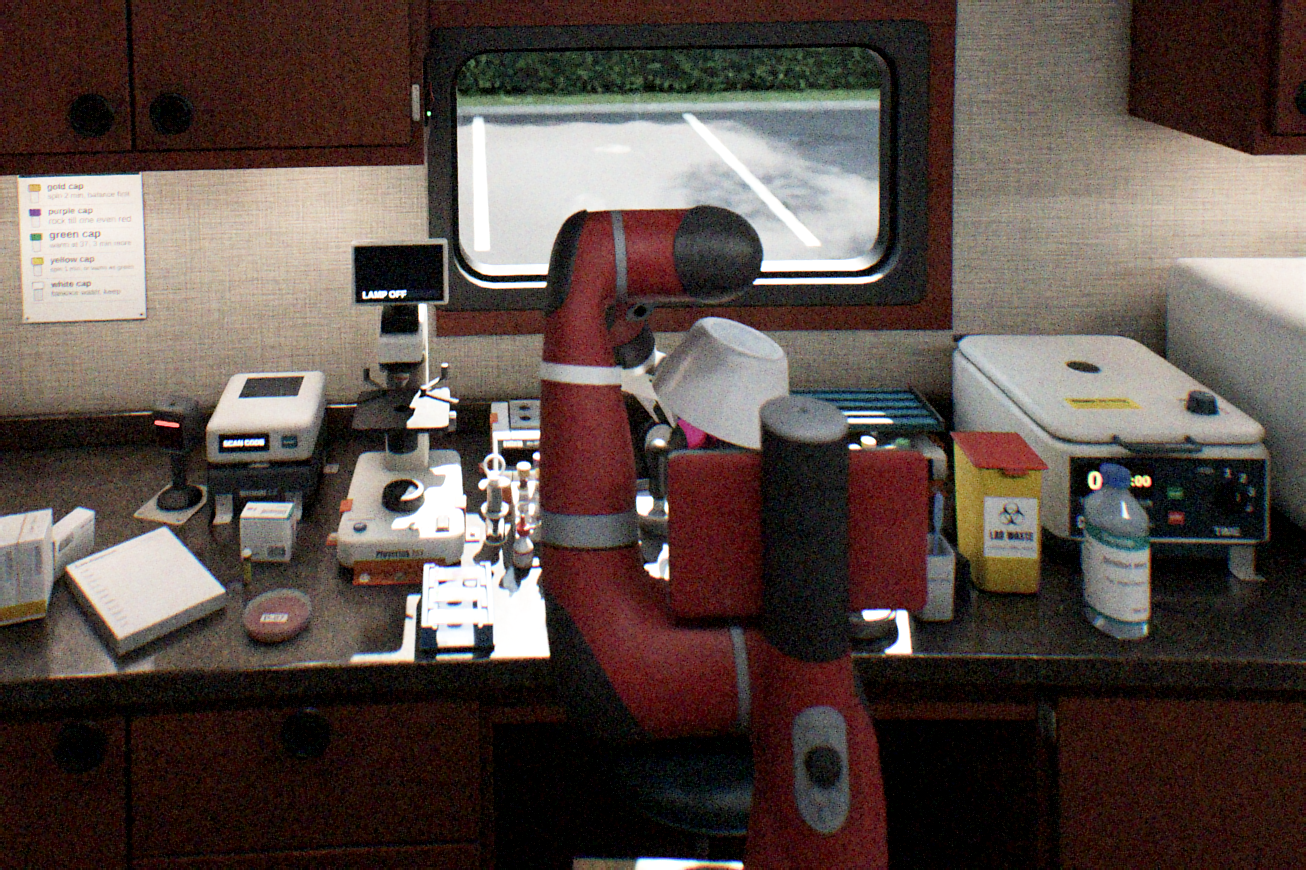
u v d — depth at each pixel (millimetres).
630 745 1730
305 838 1548
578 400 1220
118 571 1665
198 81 1703
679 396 1562
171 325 2081
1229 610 1609
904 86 2064
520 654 1503
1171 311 2033
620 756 1720
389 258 1727
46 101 1701
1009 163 2085
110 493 1918
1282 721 1559
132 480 1956
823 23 2045
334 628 1560
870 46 2090
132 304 2072
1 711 1488
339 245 2074
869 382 2119
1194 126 1898
